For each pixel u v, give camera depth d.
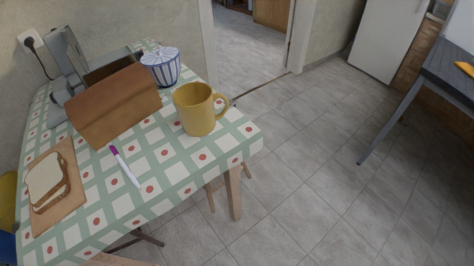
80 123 0.321
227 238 0.936
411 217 0.926
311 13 1.430
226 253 0.886
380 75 1.789
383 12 1.417
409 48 1.452
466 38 0.882
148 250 0.882
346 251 0.856
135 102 0.400
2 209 0.604
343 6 1.651
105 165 0.362
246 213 1.024
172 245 0.907
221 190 1.116
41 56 0.554
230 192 0.666
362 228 0.926
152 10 0.758
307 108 1.570
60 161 0.336
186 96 0.401
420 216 0.921
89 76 0.428
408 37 1.349
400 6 1.257
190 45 1.009
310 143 1.330
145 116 0.443
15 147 0.644
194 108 0.339
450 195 0.976
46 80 0.621
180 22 0.884
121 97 0.366
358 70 2.020
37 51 0.532
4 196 0.633
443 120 1.450
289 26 1.671
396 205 0.990
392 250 0.822
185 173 0.352
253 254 0.881
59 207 0.286
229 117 0.445
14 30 0.422
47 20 0.495
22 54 0.492
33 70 0.558
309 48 1.761
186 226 0.976
